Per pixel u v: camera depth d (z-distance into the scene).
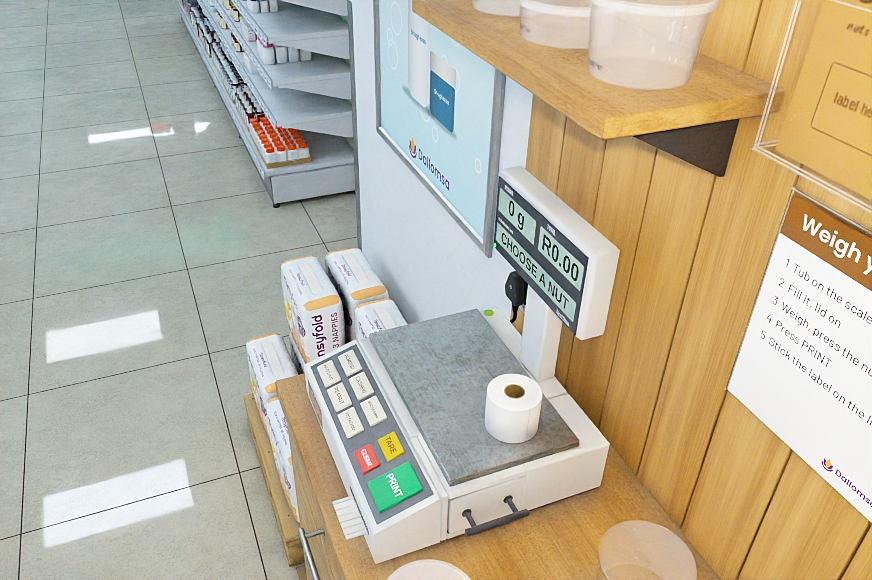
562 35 0.828
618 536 0.990
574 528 1.000
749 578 0.884
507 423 0.953
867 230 0.636
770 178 0.729
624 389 1.056
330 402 1.084
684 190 0.851
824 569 0.768
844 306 0.673
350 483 0.983
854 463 0.698
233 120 4.388
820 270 0.689
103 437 2.334
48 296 2.956
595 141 0.997
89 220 3.463
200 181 3.812
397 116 1.765
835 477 0.723
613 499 1.041
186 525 2.065
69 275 3.082
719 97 0.672
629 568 0.950
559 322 1.034
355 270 2.030
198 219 3.487
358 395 1.075
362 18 1.875
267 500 2.141
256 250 3.267
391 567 0.946
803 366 0.732
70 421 2.389
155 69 5.246
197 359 2.652
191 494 2.154
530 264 1.002
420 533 0.938
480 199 1.415
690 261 0.866
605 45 0.751
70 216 3.491
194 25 5.371
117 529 2.051
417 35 1.542
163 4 6.728
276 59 3.467
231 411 2.438
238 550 2.001
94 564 1.959
